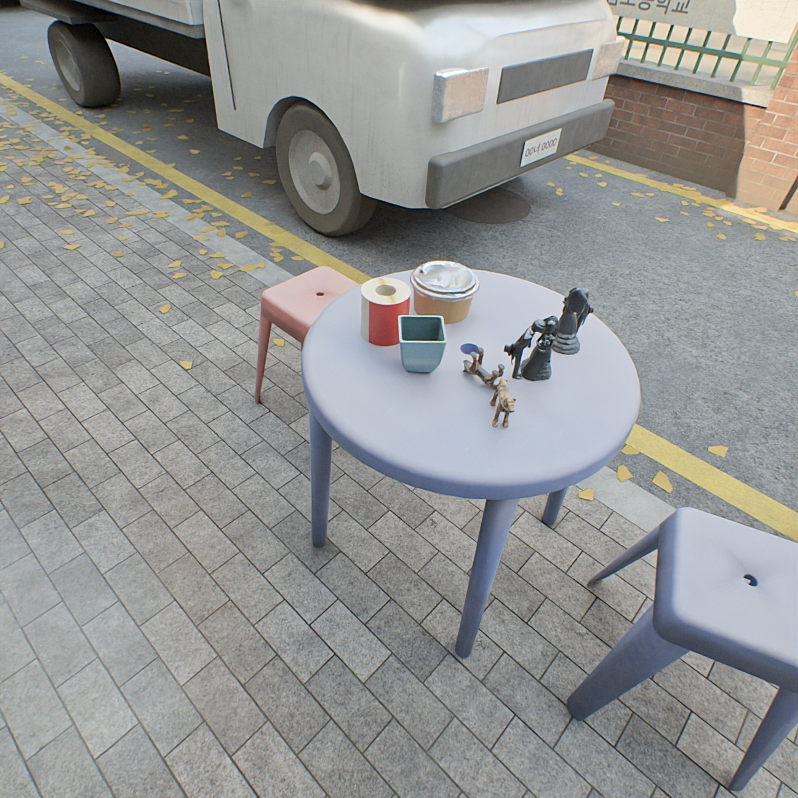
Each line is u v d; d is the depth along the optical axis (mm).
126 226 2842
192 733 1152
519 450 896
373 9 2036
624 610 1411
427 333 1042
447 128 2152
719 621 924
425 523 1577
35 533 1483
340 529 1546
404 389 993
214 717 1177
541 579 1464
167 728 1156
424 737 1170
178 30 2819
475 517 1602
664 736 1197
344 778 1108
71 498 1574
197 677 1234
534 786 1115
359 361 1046
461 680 1261
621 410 983
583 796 1107
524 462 877
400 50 2012
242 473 1676
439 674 1268
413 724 1188
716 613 936
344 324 1135
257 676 1243
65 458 1682
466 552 1513
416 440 900
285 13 2274
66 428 1774
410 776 1116
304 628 1331
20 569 1404
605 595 1439
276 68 2454
